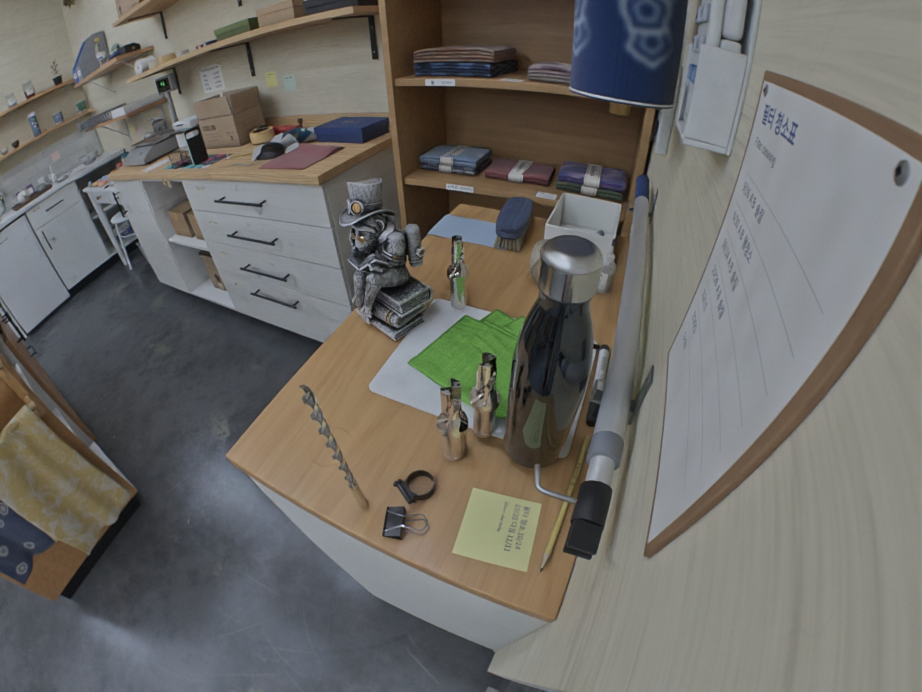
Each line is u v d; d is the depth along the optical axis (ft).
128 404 5.130
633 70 1.029
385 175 4.524
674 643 0.297
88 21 5.061
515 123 4.065
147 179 4.770
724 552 0.292
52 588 2.582
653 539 0.479
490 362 1.215
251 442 1.470
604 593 0.645
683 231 0.959
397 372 1.709
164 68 4.590
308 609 3.238
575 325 0.907
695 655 0.248
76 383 5.469
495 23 3.351
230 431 4.803
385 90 4.449
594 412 1.456
